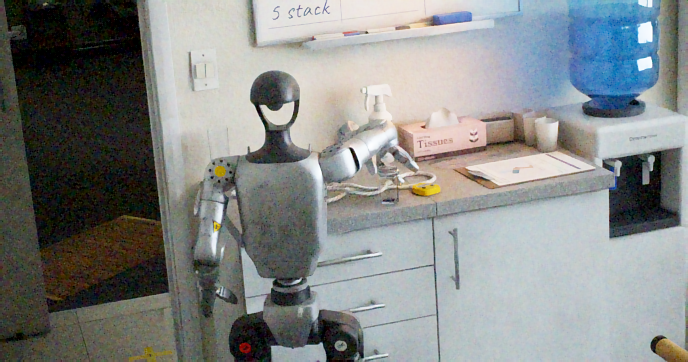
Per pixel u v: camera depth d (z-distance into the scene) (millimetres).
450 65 3640
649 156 3569
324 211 2849
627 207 3664
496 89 3705
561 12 3705
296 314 2898
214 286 2980
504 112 3732
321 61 3517
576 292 3388
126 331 4795
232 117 3480
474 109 3700
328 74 3533
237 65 3446
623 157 3617
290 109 3526
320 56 3513
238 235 3050
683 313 3692
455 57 3639
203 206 2825
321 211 2822
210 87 3432
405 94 3620
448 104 3670
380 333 3238
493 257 3282
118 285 5296
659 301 3652
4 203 4647
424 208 3151
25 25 10736
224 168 2830
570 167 3359
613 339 3637
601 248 3377
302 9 3449
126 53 11006
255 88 2759
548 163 3412
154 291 5196
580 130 3522
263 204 2813
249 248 2858
